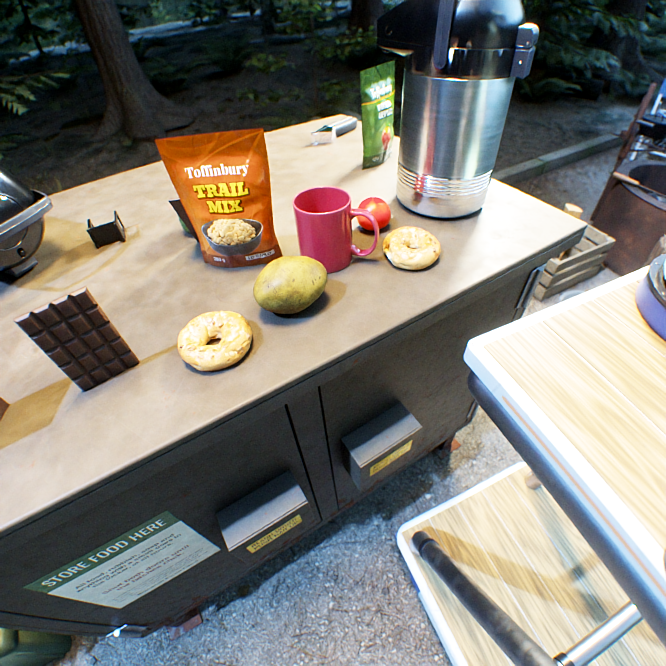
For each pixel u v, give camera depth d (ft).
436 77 1.477
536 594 2.814
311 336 1.418
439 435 3.384
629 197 5.695
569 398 1.081
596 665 2.430
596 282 6.180
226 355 1.281
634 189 5.645
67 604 1.643
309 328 1.449
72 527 1.298
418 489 3.936
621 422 1.013
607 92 14.877
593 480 0.911
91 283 1.745
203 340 1.363
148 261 1.846
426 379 2.297
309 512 2.017
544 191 8.604
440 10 1.299
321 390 1.666
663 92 8.857
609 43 15.161
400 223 1.970
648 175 6.564
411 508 3.801
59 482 1.046
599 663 2.436
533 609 2.742
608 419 1.023
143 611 2.226
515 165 8.891
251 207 1.539
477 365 1.236
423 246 1.674
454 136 1.617
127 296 1.655
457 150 1.663
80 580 1.564
